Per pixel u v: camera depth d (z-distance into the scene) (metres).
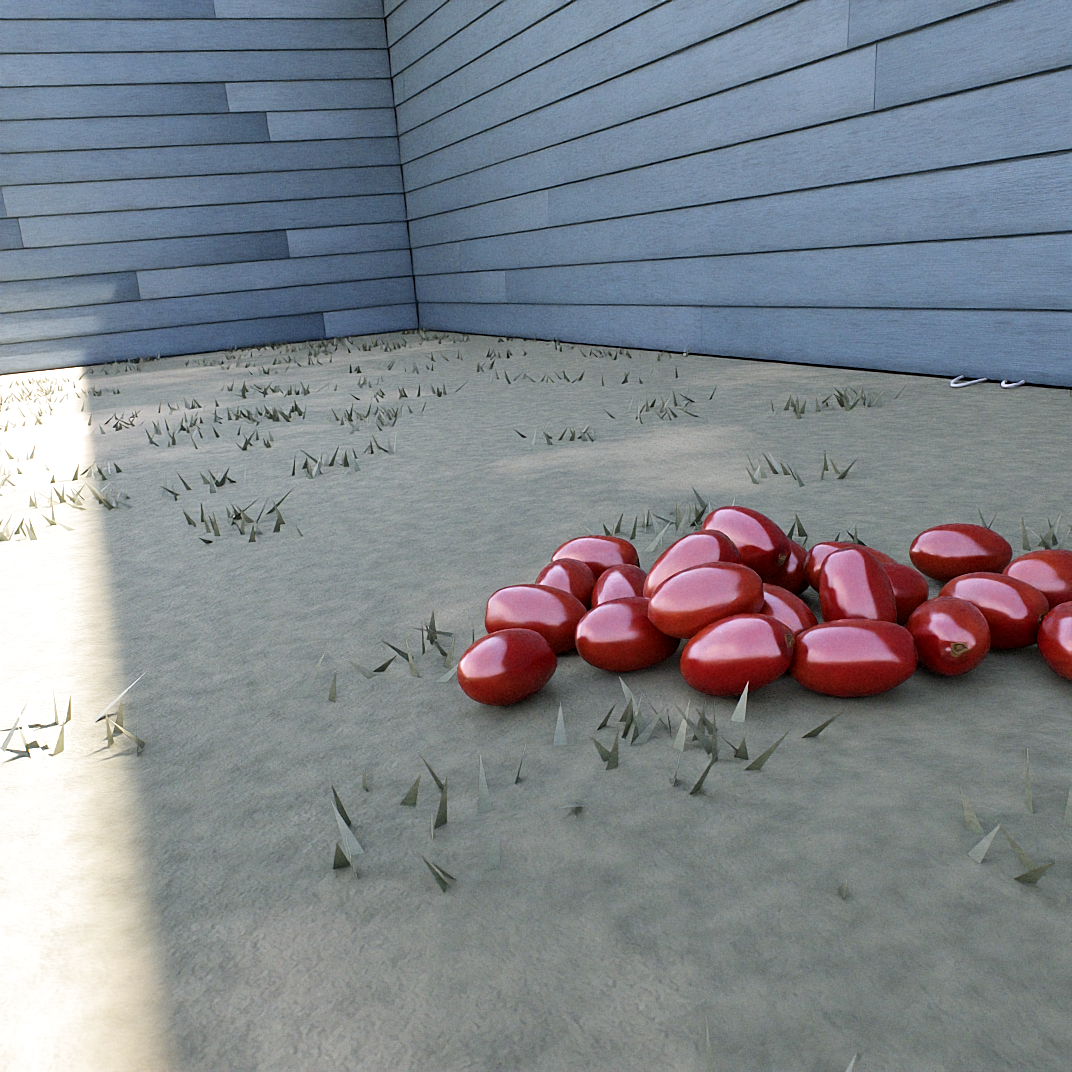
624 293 3.158
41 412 2.821
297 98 4.723
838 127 2.188
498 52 3.710
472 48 3.914
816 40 2.199
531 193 3.663
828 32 2.163
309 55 4.709
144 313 4.656
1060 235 1.747
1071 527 0.959
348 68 4.780
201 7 4.505
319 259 4.900
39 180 4.399
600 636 0.723
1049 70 1.709
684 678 0.696
